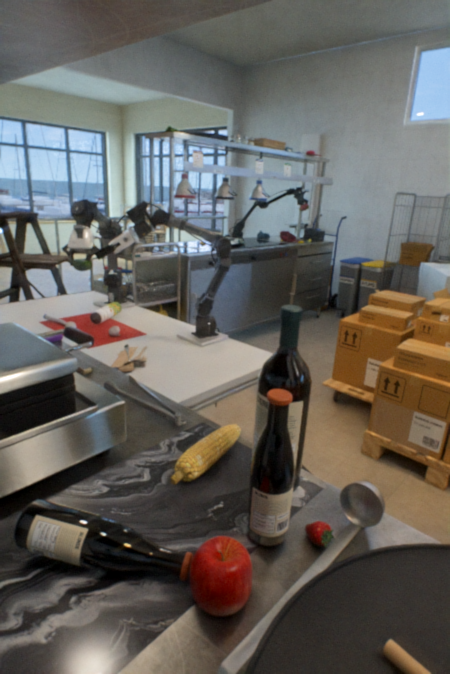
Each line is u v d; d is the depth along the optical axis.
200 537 0.599
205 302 1.779
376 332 2.678
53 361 0.643
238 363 1.617
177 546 0.582
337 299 5.018
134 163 9.247
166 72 4.976
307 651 0.296
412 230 4.756
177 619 0.483
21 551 0.562
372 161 4.894
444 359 2.027
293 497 0.688
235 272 3.623
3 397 0.601
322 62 5.046
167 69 4.976
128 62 4.605
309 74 5.186
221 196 3.695
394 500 2.028
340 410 2.859
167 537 0.596
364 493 0.653
